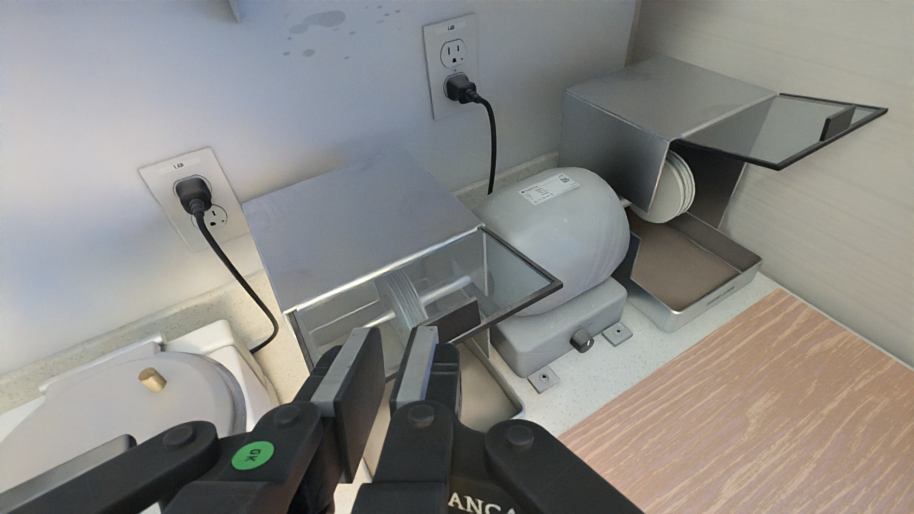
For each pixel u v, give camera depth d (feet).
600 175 1.822
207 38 1.326
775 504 1.388
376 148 1.830
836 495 1.393
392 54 1.640
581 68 2.155
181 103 1.387
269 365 1.917
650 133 1.522
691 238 2.252
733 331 1.857
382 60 1.633
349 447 0.322
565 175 1.587
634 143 1.597
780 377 1.693
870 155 1.600
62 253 1.456
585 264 1.507
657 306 1.846
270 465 0.246
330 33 1.491
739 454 1.503
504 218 1.478
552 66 2.056
